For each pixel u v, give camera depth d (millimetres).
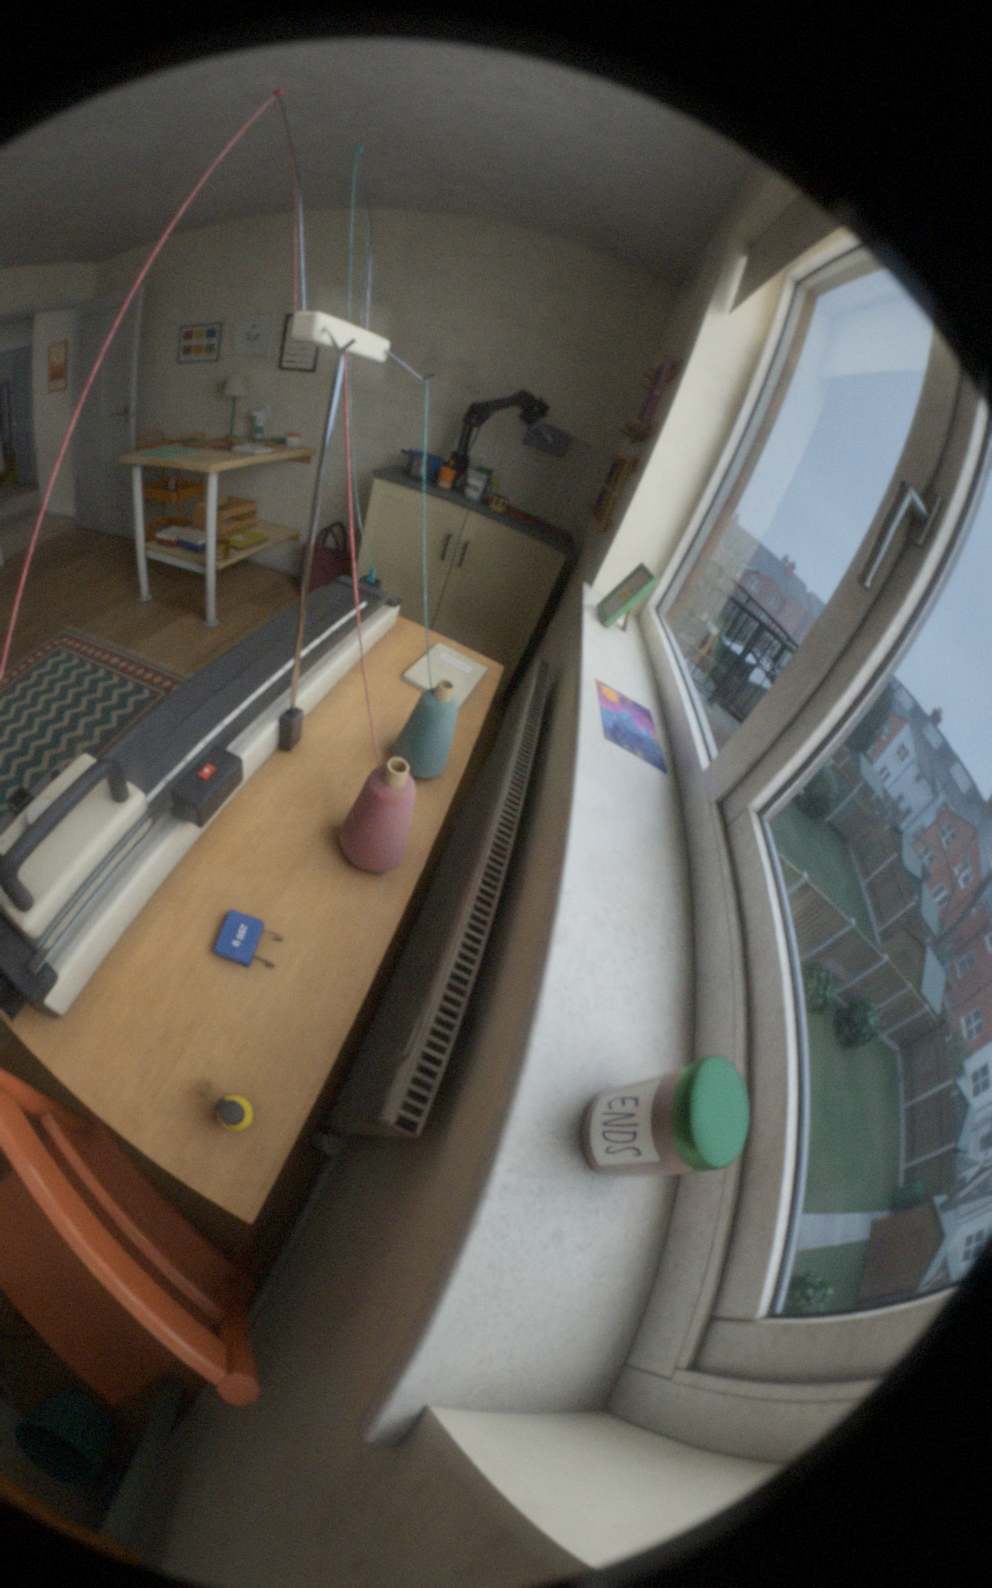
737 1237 147
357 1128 600
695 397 559
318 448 2049
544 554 1647
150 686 1786
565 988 327
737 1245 142
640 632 945
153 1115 380
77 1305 327
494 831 672
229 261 1209
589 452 1520
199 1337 196
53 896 388
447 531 1769
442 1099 486
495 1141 254
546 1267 193
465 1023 567
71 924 403
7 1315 392
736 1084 182
